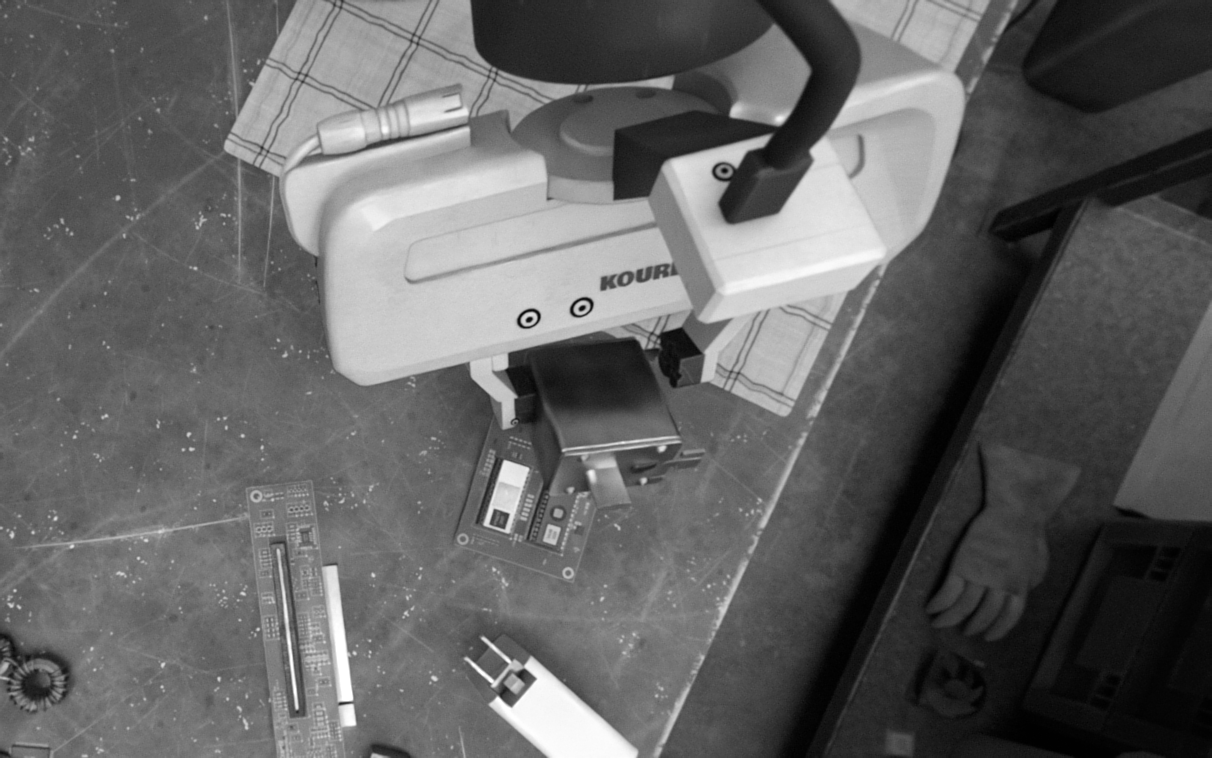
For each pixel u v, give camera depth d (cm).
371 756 43.2
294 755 44.2
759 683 131.6
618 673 44.7
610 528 45.0
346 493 45.1
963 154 135.5
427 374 45.4
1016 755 104.7
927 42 46.1
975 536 112.8
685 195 18.6
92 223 45.7
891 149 25.6
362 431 45.2
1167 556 106.1
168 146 45.9
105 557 44.9
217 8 46.3
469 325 28.2
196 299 45.5
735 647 131.9
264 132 45.9
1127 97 129.6
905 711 114.4
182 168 45.9
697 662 44.7
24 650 44.7
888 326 134.2
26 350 45.4
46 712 44.5
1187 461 115.6
